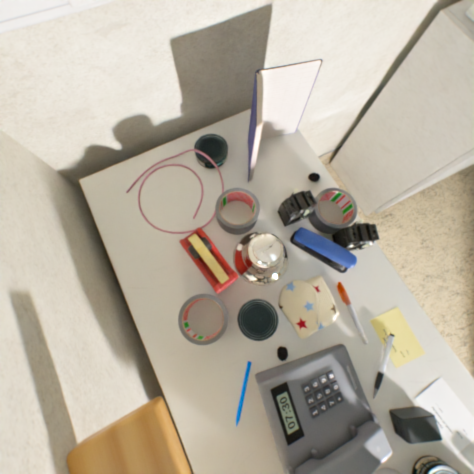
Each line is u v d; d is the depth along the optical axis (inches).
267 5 19.62
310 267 22.52
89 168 26.00
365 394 19.85
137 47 17.86
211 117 27.84
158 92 21.85
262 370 20.20
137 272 22.16
